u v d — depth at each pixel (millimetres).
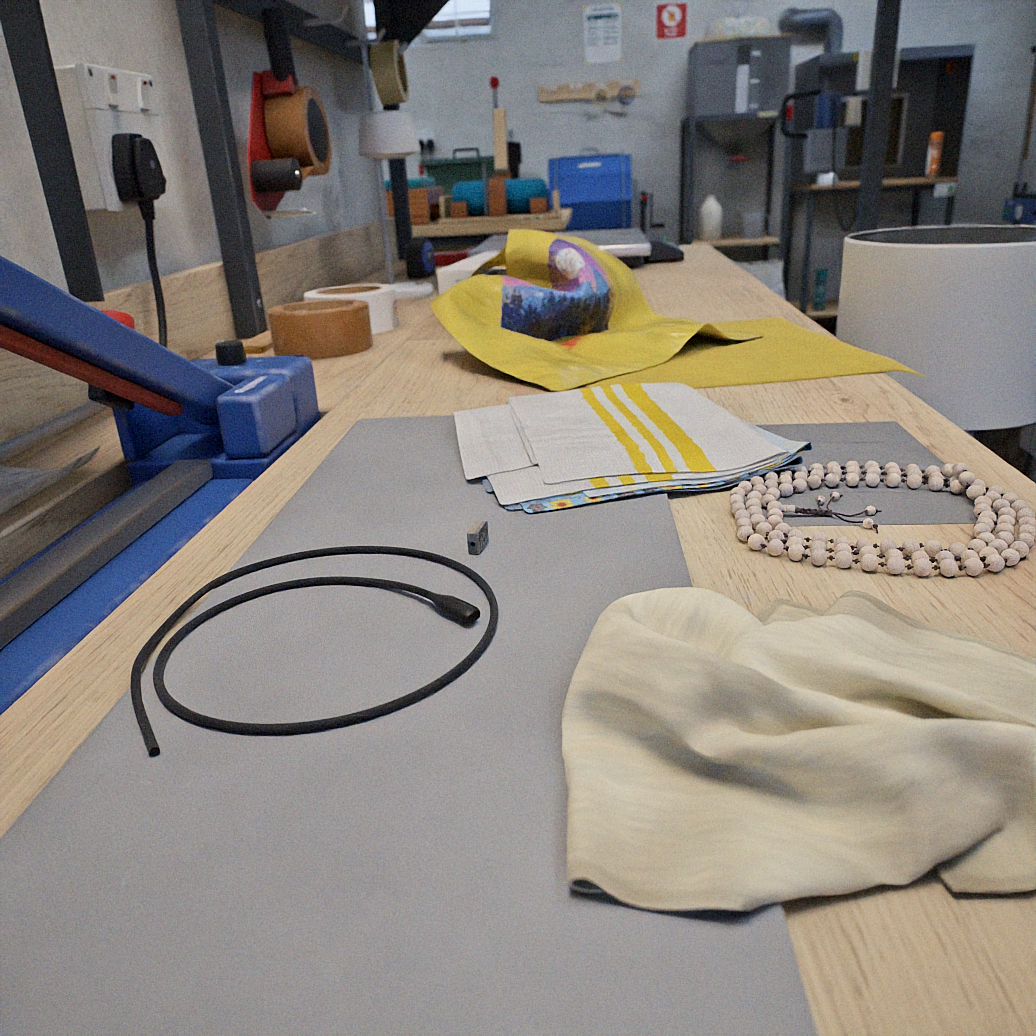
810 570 379
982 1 4726
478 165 4773
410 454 554
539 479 477
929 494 453
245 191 1142
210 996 191
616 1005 184
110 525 471
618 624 272
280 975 195
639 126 5115
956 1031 179
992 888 209
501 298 844
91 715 304
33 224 713
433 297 1276
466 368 805
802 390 666
